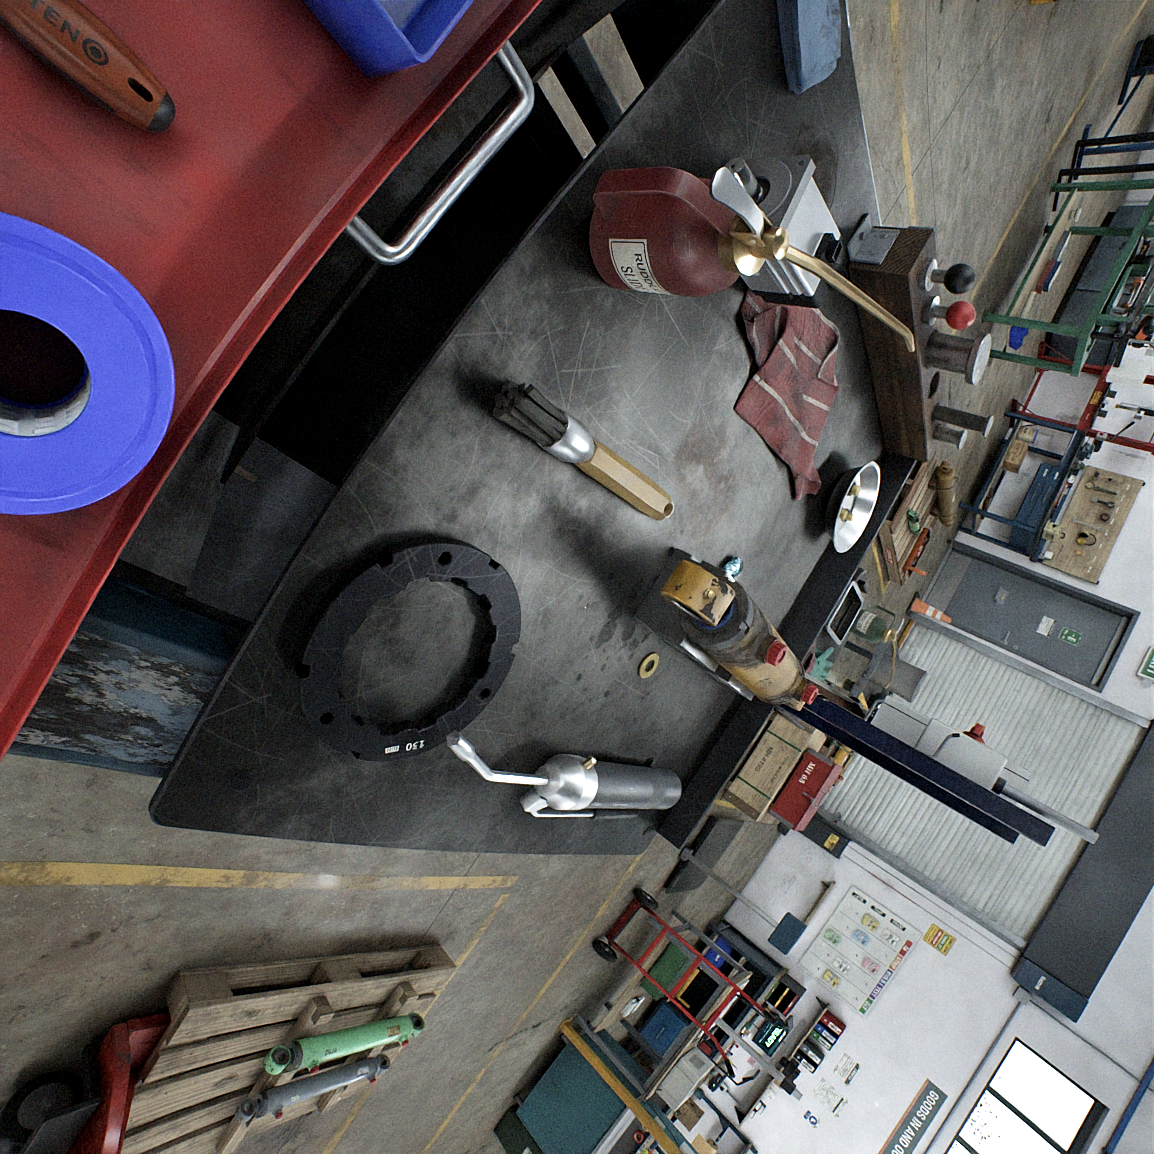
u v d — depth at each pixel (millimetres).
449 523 426
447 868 2288
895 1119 4759
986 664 5900
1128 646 5269
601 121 734
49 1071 1383
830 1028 5168
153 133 226
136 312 194
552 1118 4006
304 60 250
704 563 619
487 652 493
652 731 785
